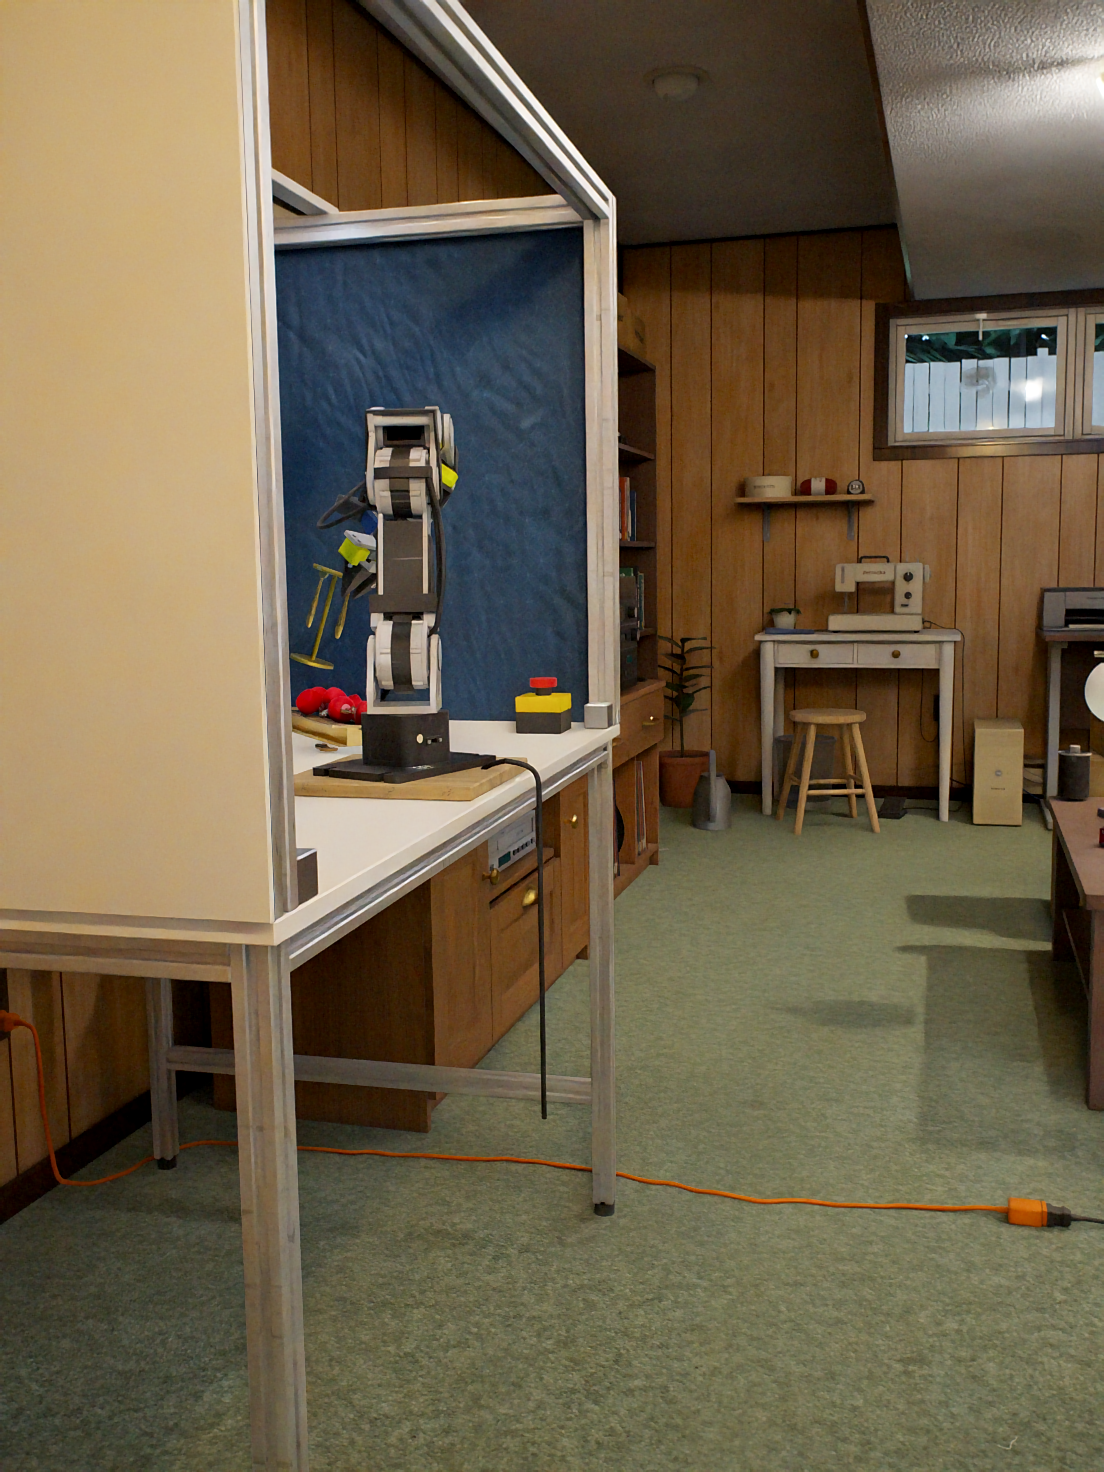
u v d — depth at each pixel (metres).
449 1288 1.979
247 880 0.957
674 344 6.004
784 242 5.823
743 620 6.063
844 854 4.853
